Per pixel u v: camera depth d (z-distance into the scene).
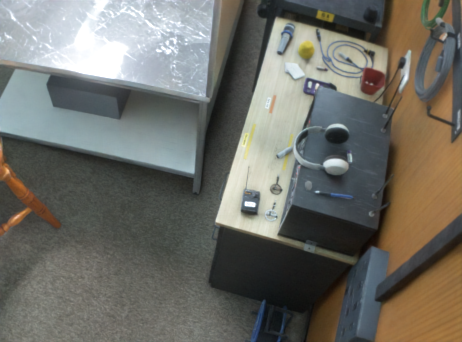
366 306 1.489
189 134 2.718
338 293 2.101
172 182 2.875
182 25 2.154
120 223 2.789
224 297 2.640
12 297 2.644
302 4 2.210
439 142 1.326
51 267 2.702
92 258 2.719
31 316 2.609
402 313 1.290
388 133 1.751
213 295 2.644
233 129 3.000
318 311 2.407
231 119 3.025
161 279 2.676
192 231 2.770
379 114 1.780
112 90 2.586
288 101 2.109
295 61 2.189
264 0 2.340
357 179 1.683
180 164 2.653
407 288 1.305
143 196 2.845
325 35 2.250
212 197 2.841
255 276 2.321
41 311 2.618
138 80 2.044
